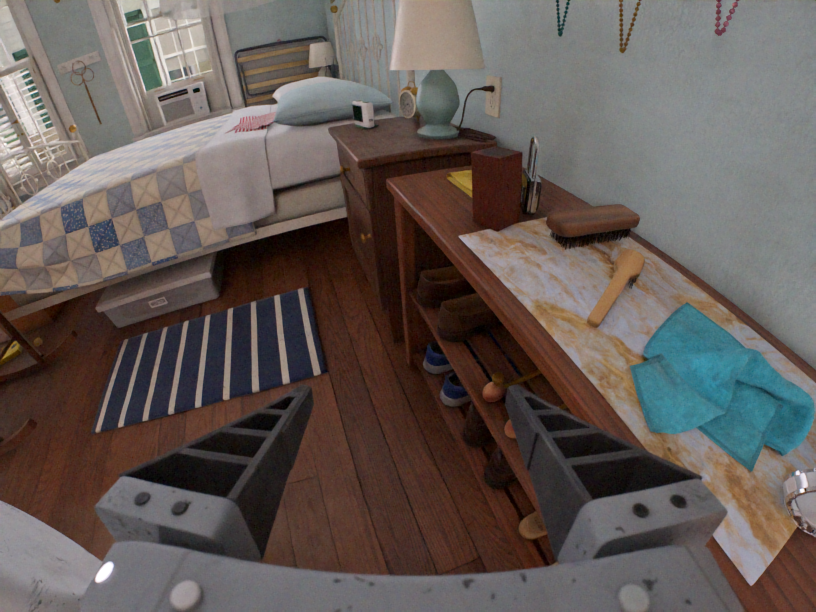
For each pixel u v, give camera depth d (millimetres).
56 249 922
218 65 2382
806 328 283
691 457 216
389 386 1042
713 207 380
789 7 197
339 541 691
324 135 1159
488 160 444
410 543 684
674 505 62
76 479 759
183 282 1305
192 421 951
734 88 292
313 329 1238
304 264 1602
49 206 910
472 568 629
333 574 51
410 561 651
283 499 772
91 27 1771
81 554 163
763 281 331
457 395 868
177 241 1126
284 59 2334
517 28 627
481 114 900
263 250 1730
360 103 938
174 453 86
